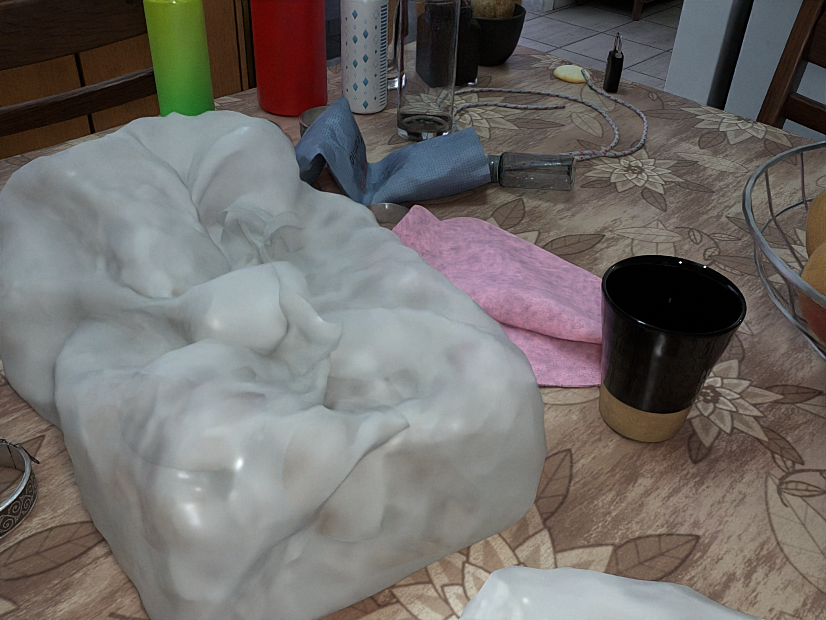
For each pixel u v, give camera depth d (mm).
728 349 607
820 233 579
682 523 471
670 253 717
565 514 474
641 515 475
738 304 481
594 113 973
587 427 534
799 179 847
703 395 564
